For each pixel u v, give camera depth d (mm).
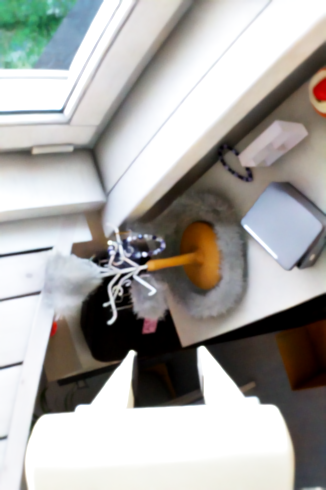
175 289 885
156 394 2553
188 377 2606
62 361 1422
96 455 82
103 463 81
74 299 637
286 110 621
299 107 598
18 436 594
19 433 597
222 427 87
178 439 84
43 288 720
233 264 735
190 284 900
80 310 1335
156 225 778
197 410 94
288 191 611
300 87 588
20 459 578
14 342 662
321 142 577
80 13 1259
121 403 210
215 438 84
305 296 646
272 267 699
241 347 2155
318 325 1710
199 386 2519
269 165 666
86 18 1262
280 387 1944
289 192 609
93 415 95
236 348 2189
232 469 80
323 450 1728
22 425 605
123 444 84
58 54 1130
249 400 198
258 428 87
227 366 2270
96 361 1292
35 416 2409
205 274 830
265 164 665
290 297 673
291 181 638
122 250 787
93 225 938
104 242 1083
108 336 1159
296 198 600
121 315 1138
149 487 80
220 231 749
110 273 723
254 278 739
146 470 81
